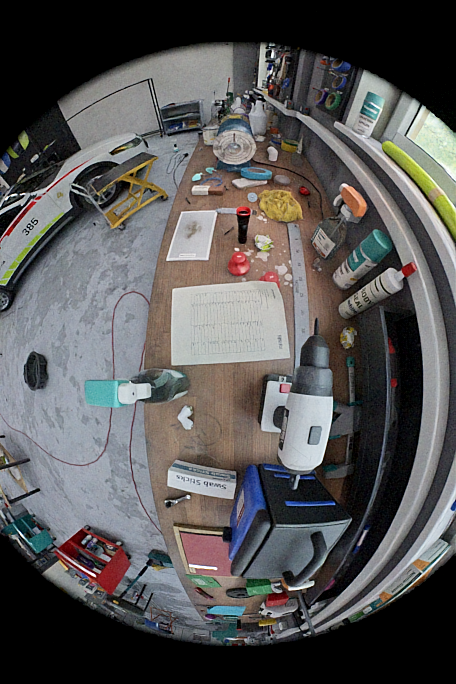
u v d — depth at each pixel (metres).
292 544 0.169
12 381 1.306
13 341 1.408
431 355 0.195
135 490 1.184
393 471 0.266
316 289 0.477
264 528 0.178
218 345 0.449
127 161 1.100
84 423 1.280
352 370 0.424
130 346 1.407
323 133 0.325
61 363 1.373
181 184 0.561
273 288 0.433
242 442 0.411
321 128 0.330
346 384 0.434
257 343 0.451
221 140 0.360
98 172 1.154
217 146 0.385
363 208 0.275
